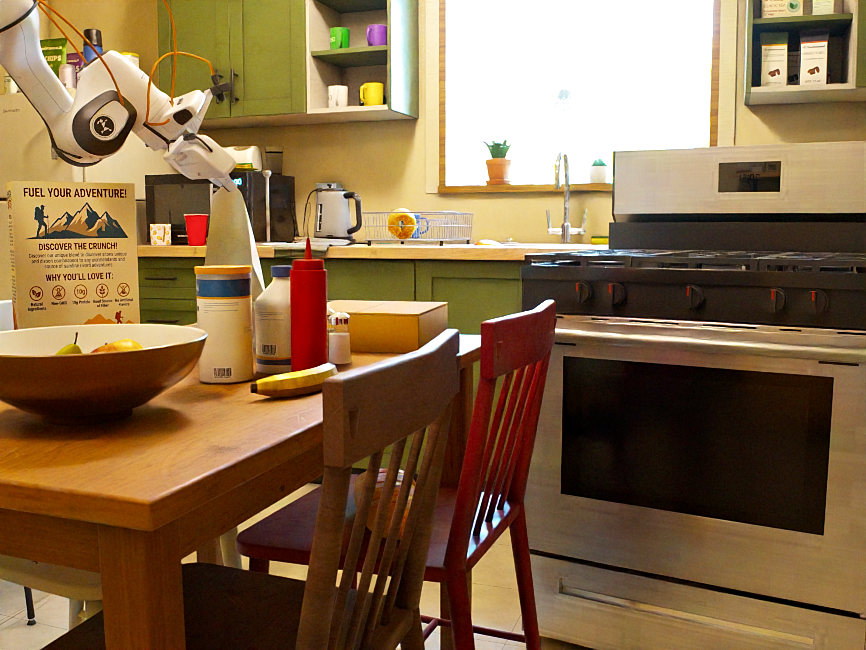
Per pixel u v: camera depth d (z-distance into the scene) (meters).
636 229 2.350
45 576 1.237
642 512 1.804
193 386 1.187
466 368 1.676
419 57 3.443
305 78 3.282
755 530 1.685
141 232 3.549
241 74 3.367
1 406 1.048
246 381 1.224
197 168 1.486
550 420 1.893
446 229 3.197
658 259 1.732
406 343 1.496
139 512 0.689
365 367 0.805
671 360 1.739
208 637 1.055
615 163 2.381
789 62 2.868
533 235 3.368
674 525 1.770
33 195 1.364
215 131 3.804
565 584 1.932
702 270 1.681
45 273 1.387
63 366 0.850
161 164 3.656
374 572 1.312
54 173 3.190
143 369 0.896
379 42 3.259
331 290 3.014
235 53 3.366
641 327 1.764
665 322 1.782
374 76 3.503
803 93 2.767
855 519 1.585
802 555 1.642
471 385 1.714
